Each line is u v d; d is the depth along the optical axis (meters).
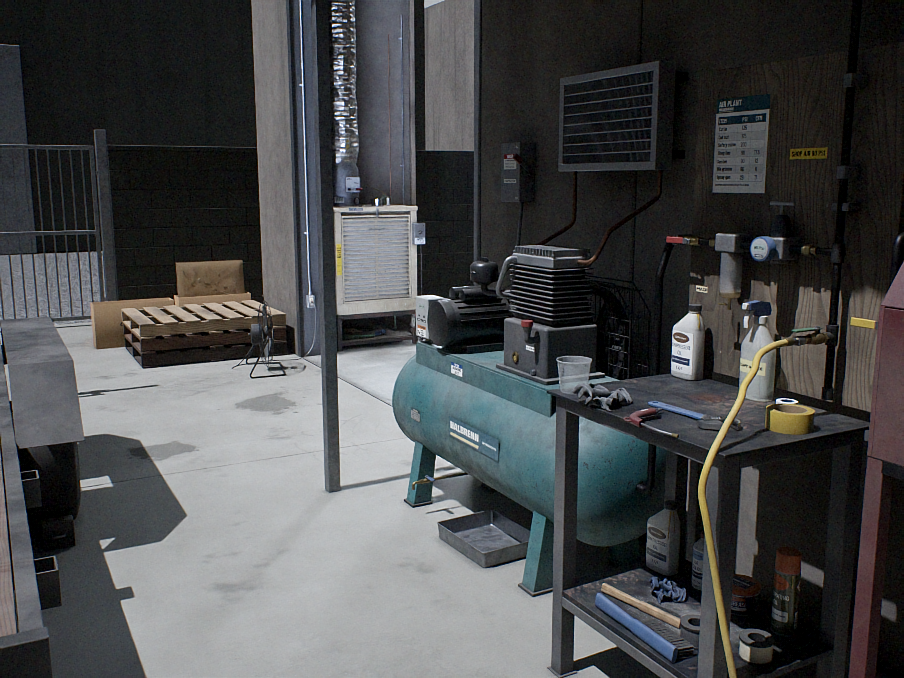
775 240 2.331
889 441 1.821
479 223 4.605
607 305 3.359
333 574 3.339
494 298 3.843
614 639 2.388
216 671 2.679
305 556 3.500
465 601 3.123
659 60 3.313
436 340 3.814
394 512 3.964
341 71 7.686
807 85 2.296
